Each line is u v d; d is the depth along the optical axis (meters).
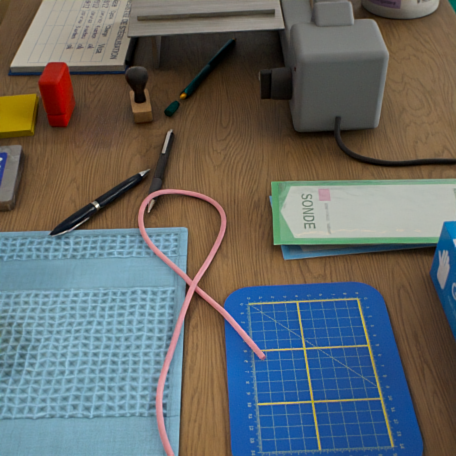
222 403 0.524
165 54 0.904
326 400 0.519
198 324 0.579
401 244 0.634
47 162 0.749
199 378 0.541
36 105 0.822
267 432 0.502
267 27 0.823
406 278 0.606
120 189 0.696
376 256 0.626
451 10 0.955
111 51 0.893
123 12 0.971
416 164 0.715
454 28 0.919
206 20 0.843
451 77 0.834
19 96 0.830
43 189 0.716
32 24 0.957
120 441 0.501
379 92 0.713
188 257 0.636
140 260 0.632
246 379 0.535
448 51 0.877
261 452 0.491
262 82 0.742
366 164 0.722
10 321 0.587
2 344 0.569
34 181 0.726
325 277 0.611
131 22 0.847
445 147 0.736
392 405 0.513
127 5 0.986
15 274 0.626
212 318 0.583
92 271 0.624
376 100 0.720
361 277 0.609
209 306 0.593
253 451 0.491
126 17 0.959
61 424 0.513
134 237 0.654
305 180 0.708
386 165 0.716
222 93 0.831
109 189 0.711
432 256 0.623
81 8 0.985
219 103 0.816
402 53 0.879
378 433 0.497
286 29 0.823
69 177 0.728
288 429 0.503
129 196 0.702
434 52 0.877
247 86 0.840
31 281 0.619
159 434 0.504
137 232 0.659
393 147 0.740
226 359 0.553
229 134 0.771
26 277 0.623
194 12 0.846
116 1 0.996
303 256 0.629
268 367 0.542
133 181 0.707
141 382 0.537
